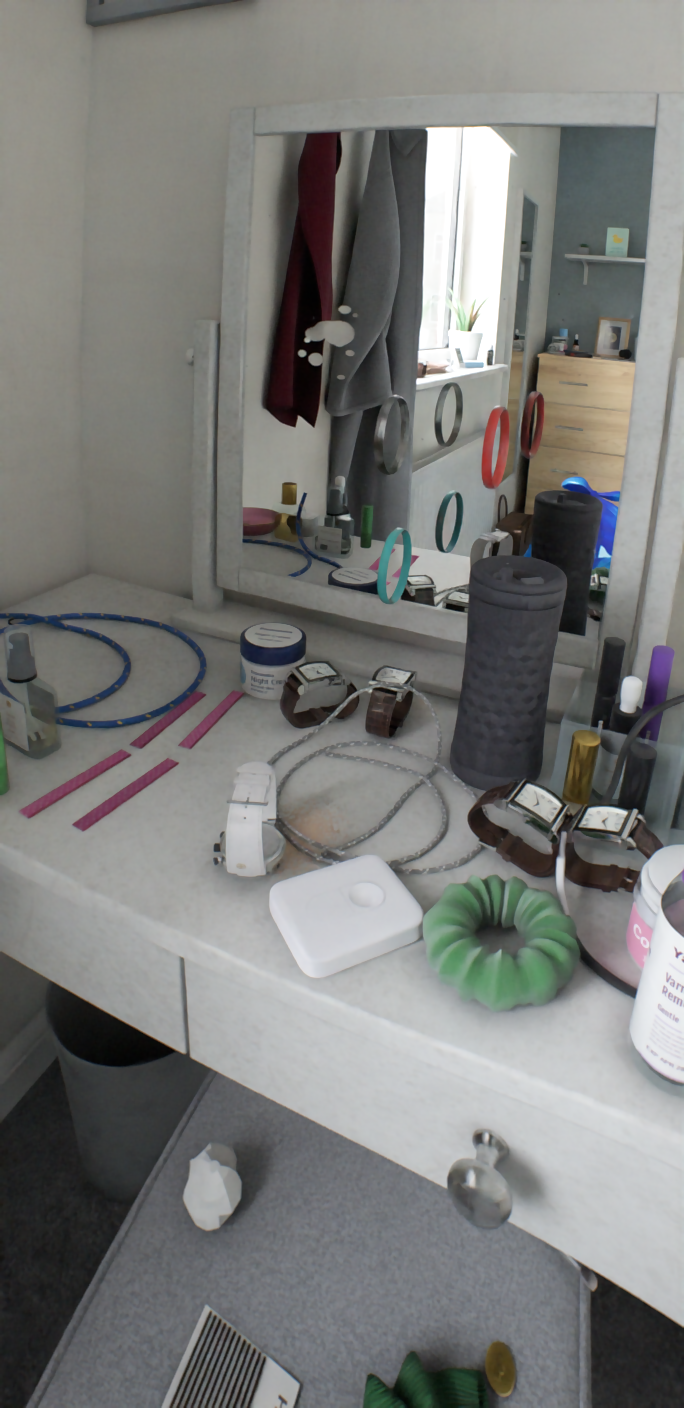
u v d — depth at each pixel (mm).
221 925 401
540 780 564
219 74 771
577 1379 425
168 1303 439
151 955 423
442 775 566
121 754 558
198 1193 468
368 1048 368
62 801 495
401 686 606
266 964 376
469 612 547
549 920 383
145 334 864
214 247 809
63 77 800
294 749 589
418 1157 370
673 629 689
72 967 460
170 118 804
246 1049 407
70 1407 404
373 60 704
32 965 480
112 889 419
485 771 544
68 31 792
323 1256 459
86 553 963
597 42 623
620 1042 337
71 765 538
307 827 495
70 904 445
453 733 628
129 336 874
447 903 395
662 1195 314
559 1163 334
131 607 840
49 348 857
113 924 431
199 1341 422
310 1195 492
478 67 668
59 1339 703
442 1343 428
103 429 914
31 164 783
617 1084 315
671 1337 730
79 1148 820
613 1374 703
